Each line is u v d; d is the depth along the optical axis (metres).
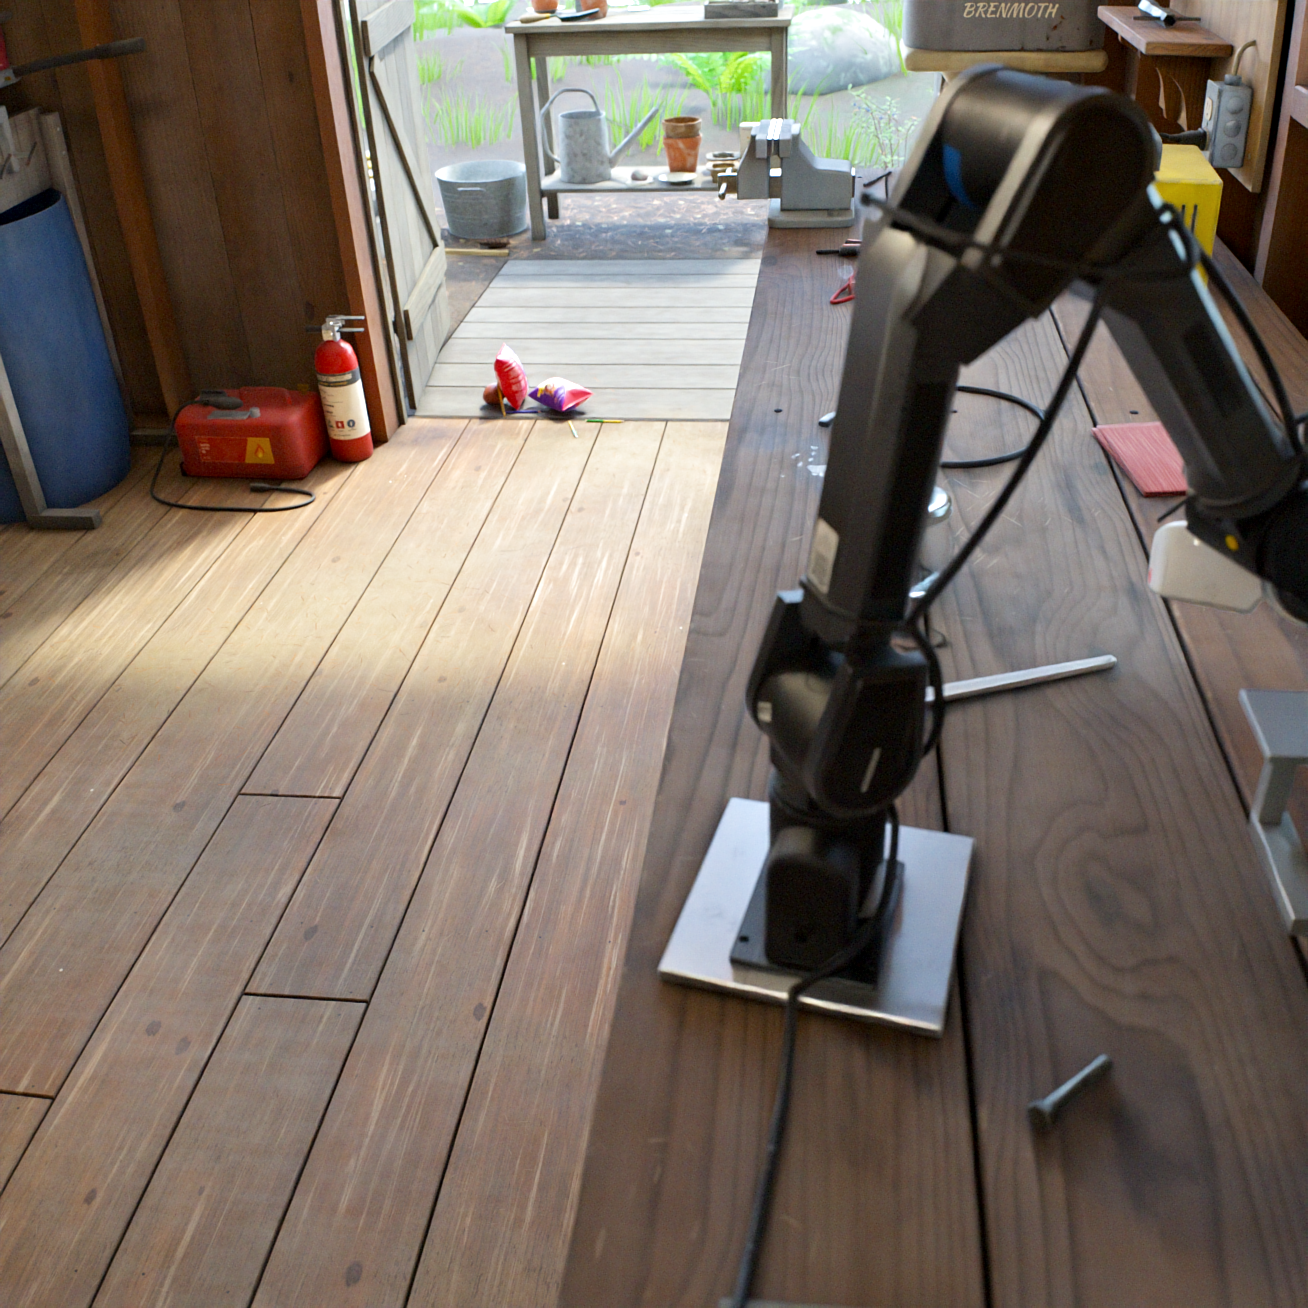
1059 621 0.995
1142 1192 0.586
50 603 2.917
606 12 4.892
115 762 2.406
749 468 1.250
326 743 2.431
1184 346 0.600
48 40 3.189
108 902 2.090
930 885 0.746
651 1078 0.651
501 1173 1.645
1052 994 0.686
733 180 1.990
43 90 3.259
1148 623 0.988
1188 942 0.714
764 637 0.677
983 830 0.797
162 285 3.495
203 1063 1.809
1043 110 0.508
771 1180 0.595
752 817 0.802
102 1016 1.893
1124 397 1.358
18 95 3.272
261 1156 1.678
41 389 3.137
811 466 1.248
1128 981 0.692
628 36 4.813
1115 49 2.863
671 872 0.775
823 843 0.662
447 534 3.128
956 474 1.220
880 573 0.602
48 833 2.241
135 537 3.175
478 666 2.633
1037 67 2.405
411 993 1.903
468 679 2.594
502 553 3.037
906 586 0.612
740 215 5.471
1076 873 0.763
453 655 2.671
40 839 2.228
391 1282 1.524
